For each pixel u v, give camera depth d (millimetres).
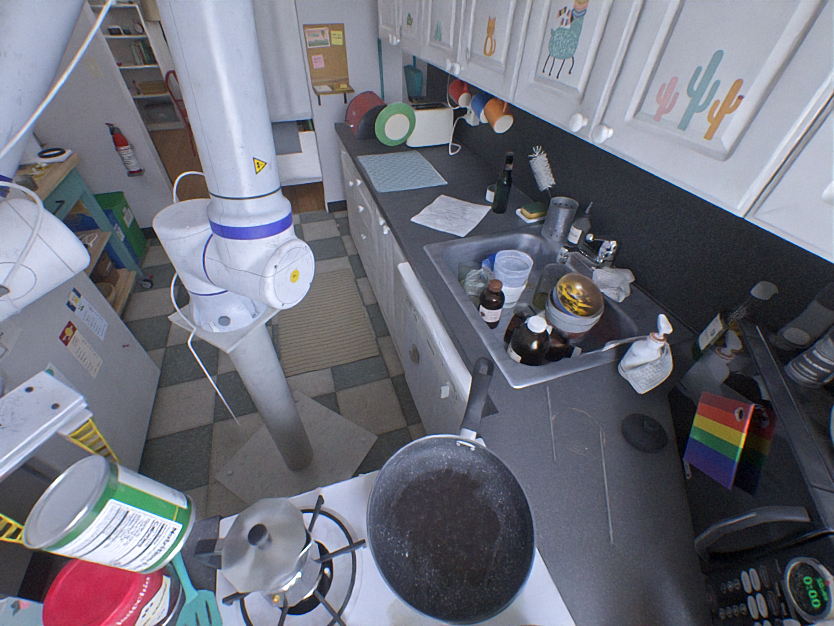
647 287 1078
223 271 734
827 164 445
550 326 1039
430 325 1066
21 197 1160
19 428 338
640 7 630
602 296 1028
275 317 2298
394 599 540
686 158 601
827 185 449
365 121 2015
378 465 1606
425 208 1455
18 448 332
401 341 1763
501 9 978
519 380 845
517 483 589
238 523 452
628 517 634
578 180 1252
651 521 629
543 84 895
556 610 531
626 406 797
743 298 840
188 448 1662
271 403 1211
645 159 671
